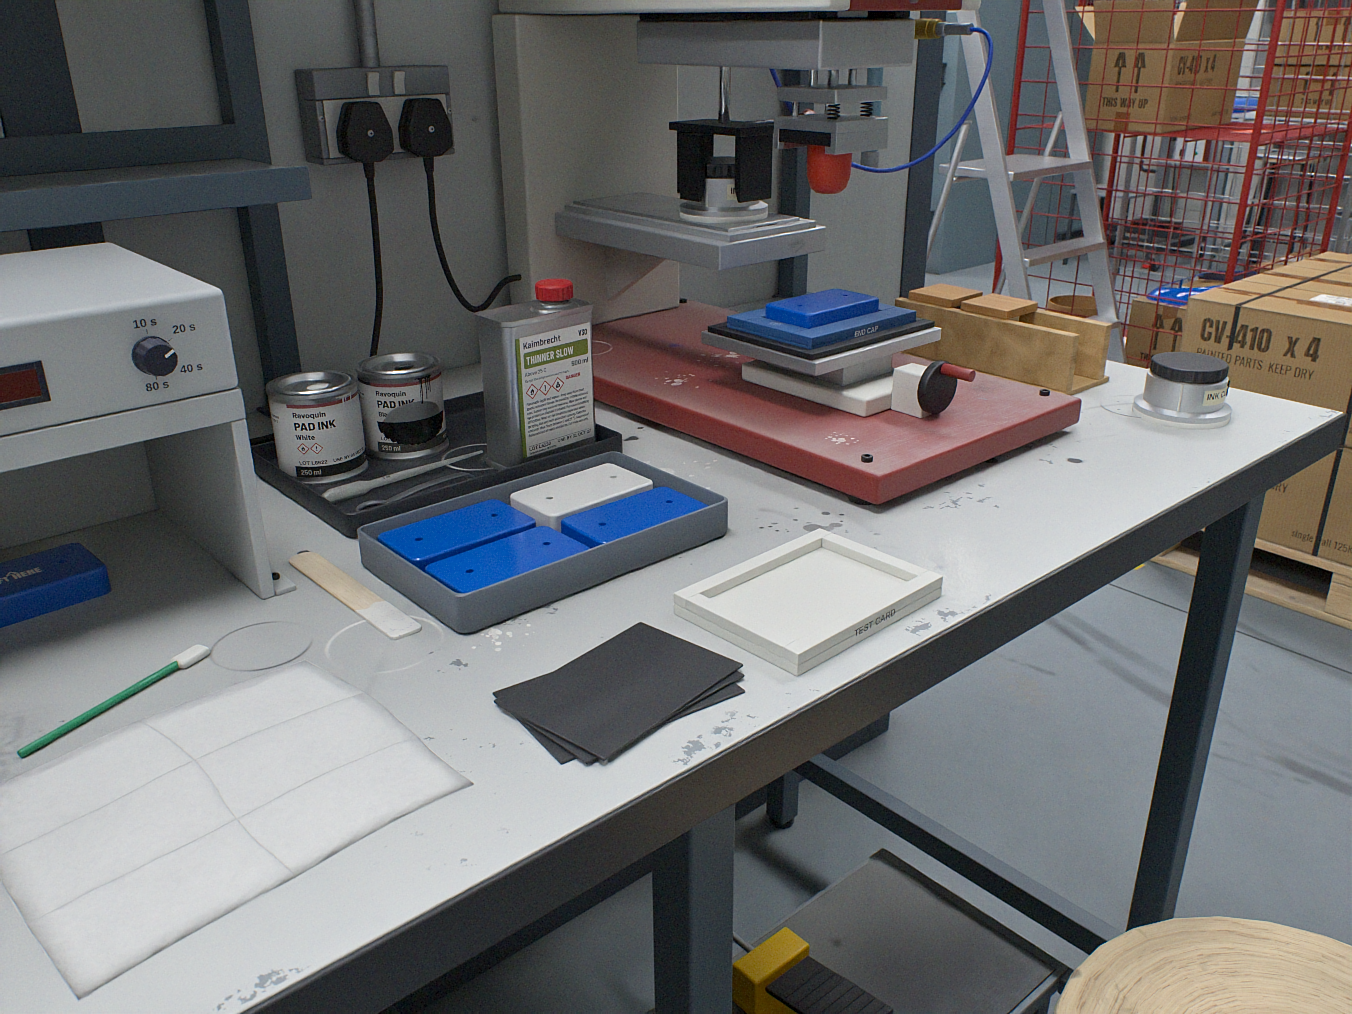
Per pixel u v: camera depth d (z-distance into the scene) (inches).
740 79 57.53
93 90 38.68
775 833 75.38
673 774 23.53
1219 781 80.20
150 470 35.72
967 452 37.97
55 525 34.44
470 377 49.65
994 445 38.98
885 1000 57.46
